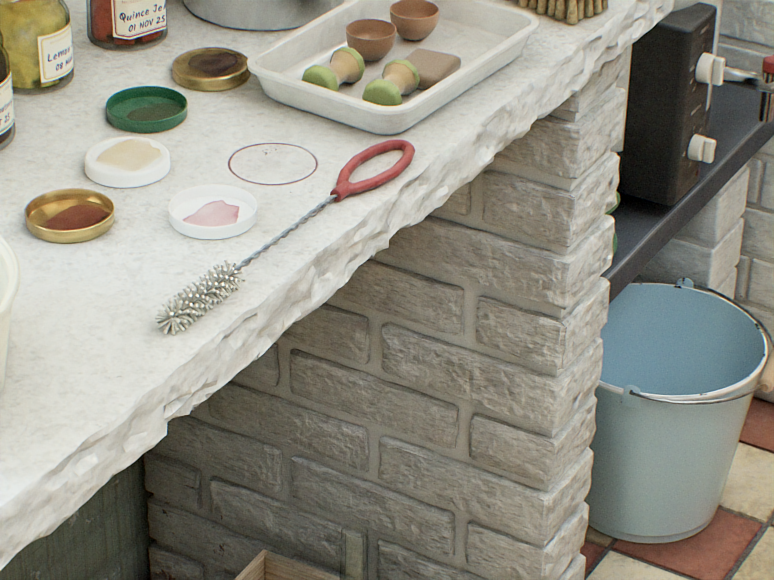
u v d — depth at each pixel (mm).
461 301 2093
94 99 1672
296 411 2288
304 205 1526
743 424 2609
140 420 1324
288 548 2413
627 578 2592
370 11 1776
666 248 2708
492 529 2221
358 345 2191
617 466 2578
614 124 1986
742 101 2588
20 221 1503
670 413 2501
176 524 2487
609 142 1991
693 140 2291
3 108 1576
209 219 1501
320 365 2237
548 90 1737
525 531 2185
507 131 1690
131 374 1335
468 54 1737
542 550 2191
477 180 2016
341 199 1524
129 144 1578
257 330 1420
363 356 2196
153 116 1640
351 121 1620
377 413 2225
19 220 1504
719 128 2525
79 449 1274
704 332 2704
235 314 1398
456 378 2135
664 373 2754
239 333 1406
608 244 2068
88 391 1318
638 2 1868
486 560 2239
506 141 1697
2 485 1233
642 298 2712
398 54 1736
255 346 1425
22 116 1645
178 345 1364
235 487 2403
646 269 2740
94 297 1414
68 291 1420
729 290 2781
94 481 1292
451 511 2242
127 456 1323
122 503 2472
